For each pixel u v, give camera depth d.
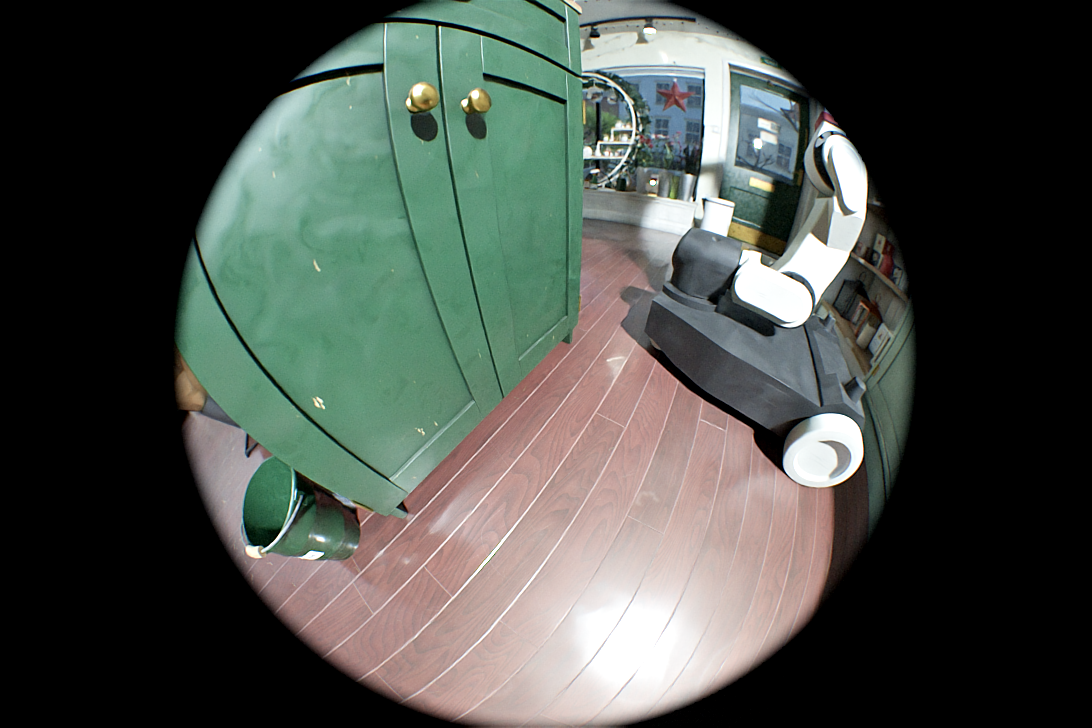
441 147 0.170
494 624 0.216
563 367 0.629
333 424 0.190
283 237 0.099
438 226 0.215
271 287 0.104
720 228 1.474
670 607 0.213
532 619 0.225
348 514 0.297
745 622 0.143
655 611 0.213
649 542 0.304
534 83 0.197
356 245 0.158
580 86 0.256
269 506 0.187
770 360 0.373
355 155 0.116
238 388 0.089
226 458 0.309
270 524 0.168
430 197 0.191
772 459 0.364
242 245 0.069
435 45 0.087
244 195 0.052
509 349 0.418
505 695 0.114
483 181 0.232
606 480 0.399
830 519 0.202
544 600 0.249
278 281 0.109
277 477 0.222
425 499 0.373
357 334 0.191
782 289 0.334
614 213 2.158
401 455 0.290
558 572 0.283
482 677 0.139
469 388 0.364
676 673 0.113
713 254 0.442
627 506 0.358
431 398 0.310
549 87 0.217
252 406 0.103
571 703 0.101
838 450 0.212
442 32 0.077
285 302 0.120
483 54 0.126
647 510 0.347
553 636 0.202
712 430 0.449
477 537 0.327
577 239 0.468
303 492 0.205
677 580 0.245
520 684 0.133
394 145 0.134
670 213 1.827
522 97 0.206
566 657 0.173
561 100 0.255
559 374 0.610
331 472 0.189
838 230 0.186
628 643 0.180
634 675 0.131
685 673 0.107
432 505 0.366
